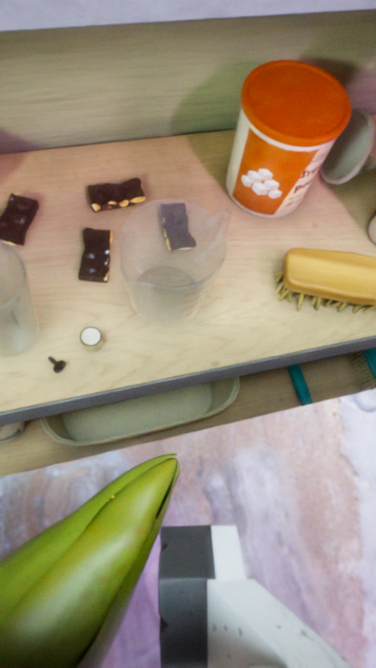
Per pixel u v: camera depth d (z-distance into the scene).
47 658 0.077
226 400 0.835
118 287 0.546
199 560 0.083
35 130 0.604
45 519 0.164
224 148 0.645
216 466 0.177
